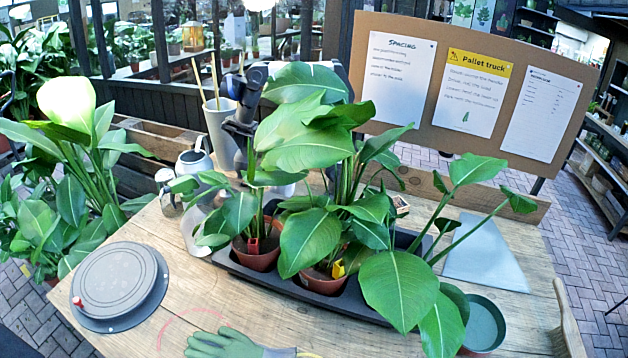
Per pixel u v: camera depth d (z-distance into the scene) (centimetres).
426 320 33.2
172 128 142.6
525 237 80.2
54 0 814.2
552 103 65.8
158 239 75.9
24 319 102.5
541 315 54.2
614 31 477.9
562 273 149.3
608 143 227.8
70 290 52.5
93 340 46.4
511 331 52.0
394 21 74.7
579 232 184.4
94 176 134.7
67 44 275.4
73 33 154.6
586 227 189.5
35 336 96.9
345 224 53.4
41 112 272.9
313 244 42.5
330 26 99.2
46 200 122.0
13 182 119.0
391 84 84.8
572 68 58.3
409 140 92.2
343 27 101.6
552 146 71.6
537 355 45.0
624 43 474.8
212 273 67.9
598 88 588.2
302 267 40.8
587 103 60.3
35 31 243.6
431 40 73.4
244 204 49.5
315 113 50.3
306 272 59.2
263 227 68.1
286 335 55.0
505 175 265.6
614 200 178.2
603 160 208.3
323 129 46.2
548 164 75.0
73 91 69.4
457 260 73.1
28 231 74.6
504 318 55.5
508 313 56.6
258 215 61.2
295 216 45.5
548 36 591.5
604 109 227.0
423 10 1103.0
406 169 95.9
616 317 107.5
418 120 87.2
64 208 87.9
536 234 81.1
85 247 86.0
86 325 48.6
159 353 47.7
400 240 77.5
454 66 74.2
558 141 69.9
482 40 67.2
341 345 53.2
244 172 67.9
